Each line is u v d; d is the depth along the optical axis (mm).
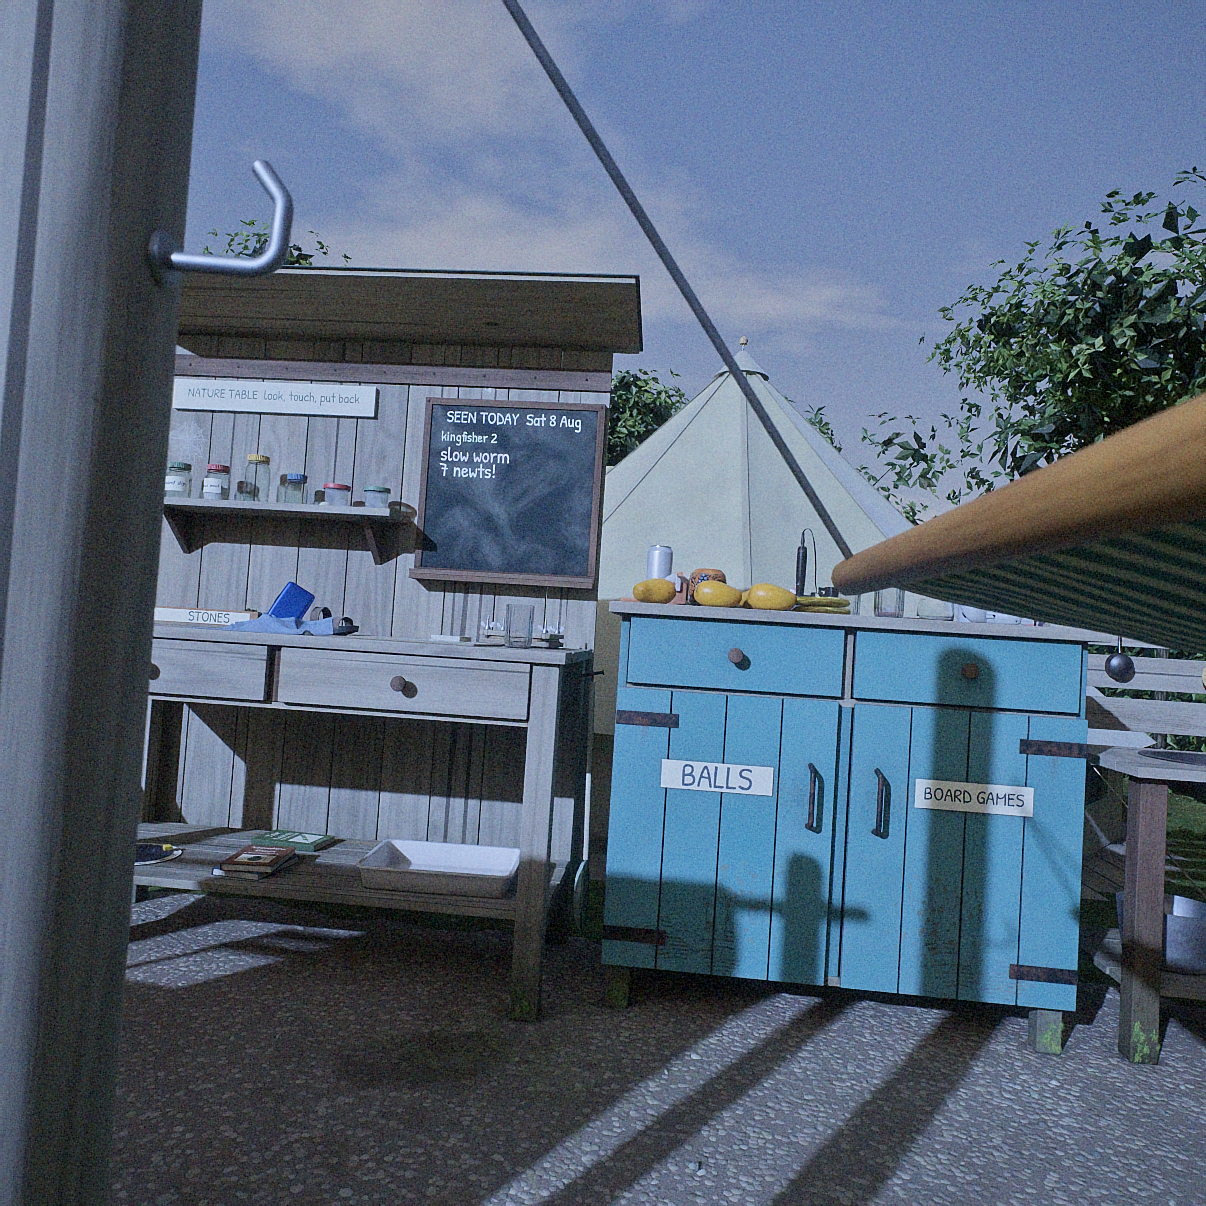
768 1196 1339
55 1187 418
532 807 1897
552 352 2505
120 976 456
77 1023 423
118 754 440
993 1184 1408
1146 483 261
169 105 451
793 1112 1584
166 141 450
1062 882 1869
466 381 2516
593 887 2901
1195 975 1975
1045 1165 1470
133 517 441
